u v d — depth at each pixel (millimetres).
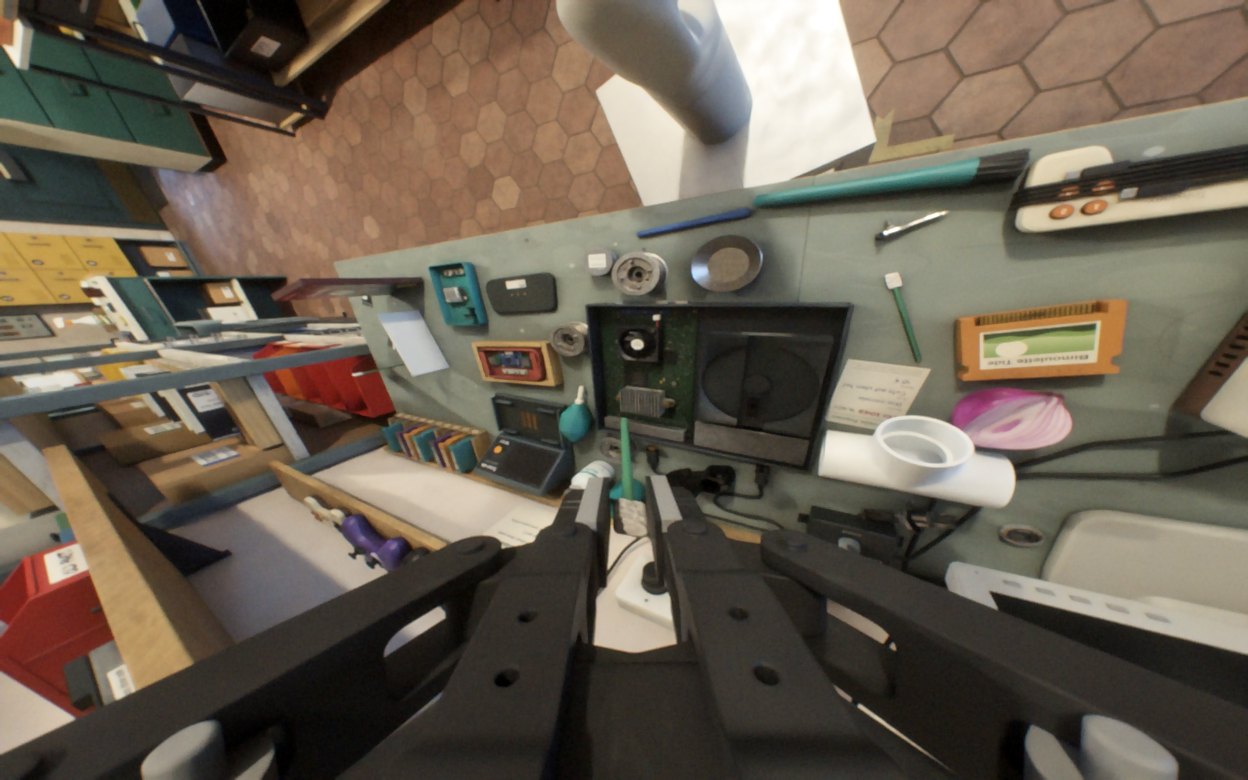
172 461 789
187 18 1440
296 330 1983
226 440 895
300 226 2396
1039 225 258
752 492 509
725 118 435
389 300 742
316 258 2476
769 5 417
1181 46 658
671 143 527
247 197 2577
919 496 401
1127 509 320
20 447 546
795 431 392
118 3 2097
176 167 2503
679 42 284
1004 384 323
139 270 3509
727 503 540
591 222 449
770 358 378
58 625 302
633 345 463
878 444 327
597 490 104
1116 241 258
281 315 3175
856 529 421
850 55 403
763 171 488
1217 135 222
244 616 477
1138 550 316
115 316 2294
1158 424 288
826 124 437
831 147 444
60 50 1881
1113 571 332
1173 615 276
